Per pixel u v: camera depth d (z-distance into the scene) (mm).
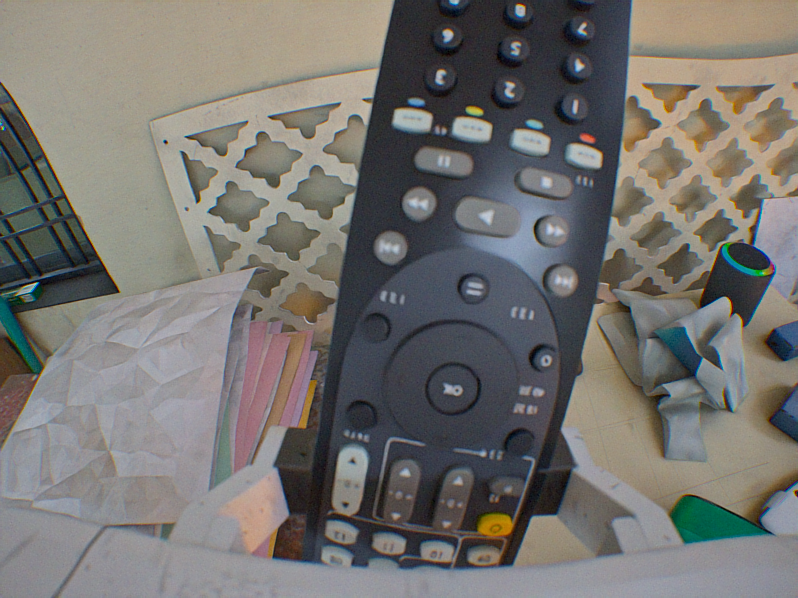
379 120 84
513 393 86
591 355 515
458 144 83
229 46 504
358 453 91
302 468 95
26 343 825
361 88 545
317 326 771
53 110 524
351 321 90
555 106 82
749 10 465
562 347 88
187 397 366
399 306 88
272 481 94
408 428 89
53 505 287
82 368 411
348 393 92
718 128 587
